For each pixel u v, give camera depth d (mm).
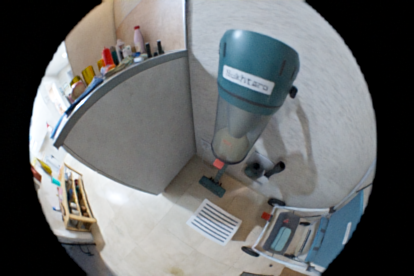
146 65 211
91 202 592
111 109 196
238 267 390
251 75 68
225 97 108
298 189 408
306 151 265
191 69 358
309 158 266
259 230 601
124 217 623
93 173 821
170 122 461
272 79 62
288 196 520
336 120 108
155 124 387
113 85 165
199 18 153
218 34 188
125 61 227
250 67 63
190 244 563
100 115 171
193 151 899
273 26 84
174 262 435
